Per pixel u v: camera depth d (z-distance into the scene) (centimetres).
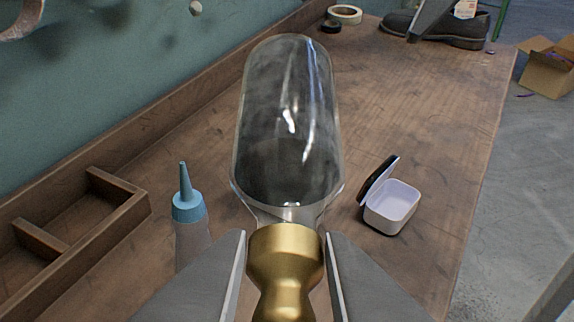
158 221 63.4
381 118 87.1
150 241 60.4
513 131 194.9
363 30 122.6
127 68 68.2
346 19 124.0
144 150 76.0
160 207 65.6
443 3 18.5
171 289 12.1
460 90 97.3
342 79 99.4
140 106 73.9
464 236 63.2
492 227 148.3
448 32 114.7
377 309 11.3
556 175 171.5
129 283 55.0
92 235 55.2
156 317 10.8
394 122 86.1
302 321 13.7
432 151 79.1
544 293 96.1
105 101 66.5
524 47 225.2
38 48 53.7
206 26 82.8
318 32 120.4
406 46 115.0
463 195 70.1
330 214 65.7
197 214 43.4
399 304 11.5
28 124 56.1
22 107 54.5
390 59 108.5
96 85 63.9
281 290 14.4
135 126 71.8
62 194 62.8
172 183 69.9
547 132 195.2
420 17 18.6
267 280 14.9
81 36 58.7
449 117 88.3
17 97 53.5
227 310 11.4
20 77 52.9
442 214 66.5
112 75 66.0
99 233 55.6
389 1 201.1
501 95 96.1
